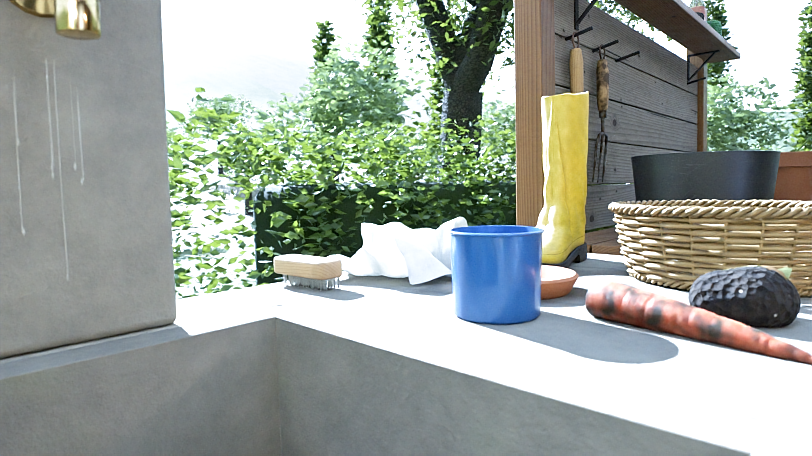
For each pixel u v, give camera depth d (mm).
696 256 499
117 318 400
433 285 584
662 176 889
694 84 1828
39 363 339
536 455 281
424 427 339
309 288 583
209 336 415
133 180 405
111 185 393
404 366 349
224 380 424
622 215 579
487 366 321
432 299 513
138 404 374
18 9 344
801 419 234
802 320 398
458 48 4211
